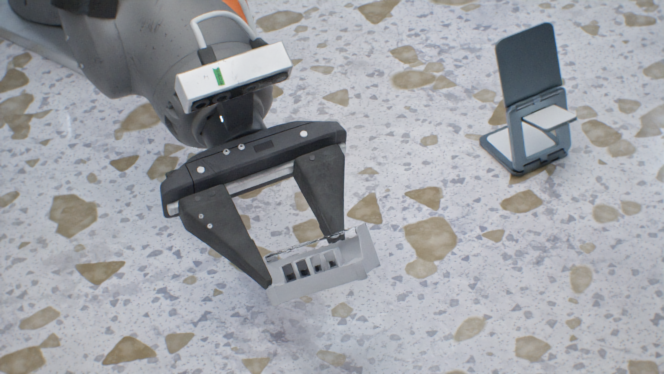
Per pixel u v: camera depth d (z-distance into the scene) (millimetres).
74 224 1220
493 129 1266
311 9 1488
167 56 1029
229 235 970
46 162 1305
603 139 1235
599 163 1206
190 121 1031
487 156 1233
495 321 1057
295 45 1429
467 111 1295
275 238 1171
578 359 1013
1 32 1512
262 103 1056
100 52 1039
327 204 991
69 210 1238
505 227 1149
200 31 984
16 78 1442
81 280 1154
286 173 1024
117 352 1076
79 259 1178
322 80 1368
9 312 1130
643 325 1033
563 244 1122
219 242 971
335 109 1323
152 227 1203
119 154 1302
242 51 1033
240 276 1136
